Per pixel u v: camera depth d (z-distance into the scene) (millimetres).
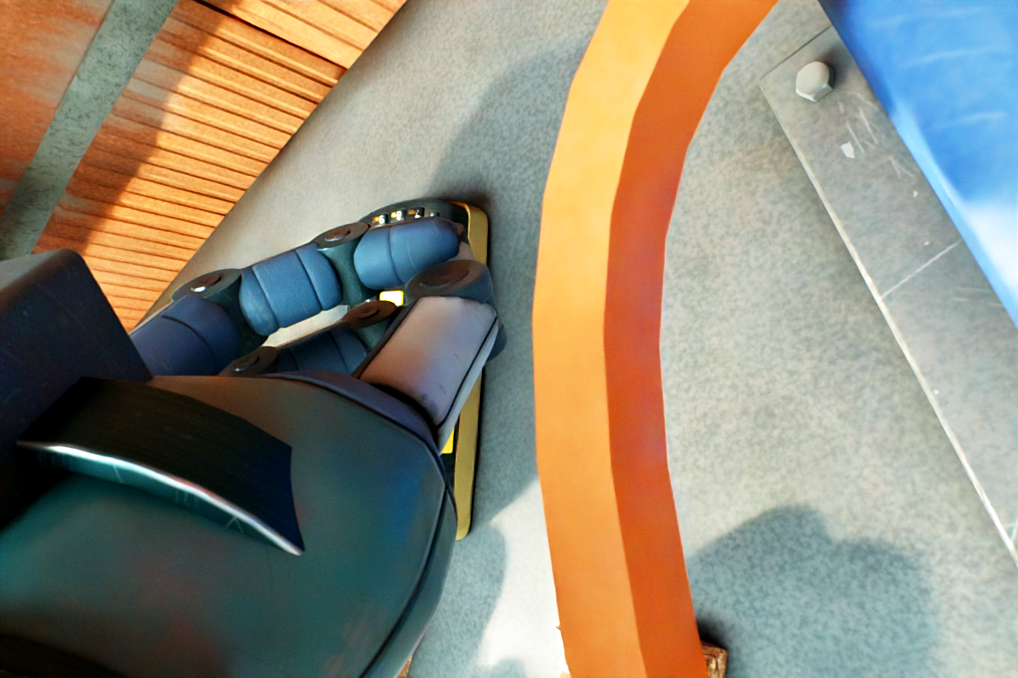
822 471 219
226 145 432
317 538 77
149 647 64
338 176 399
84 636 62
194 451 74
